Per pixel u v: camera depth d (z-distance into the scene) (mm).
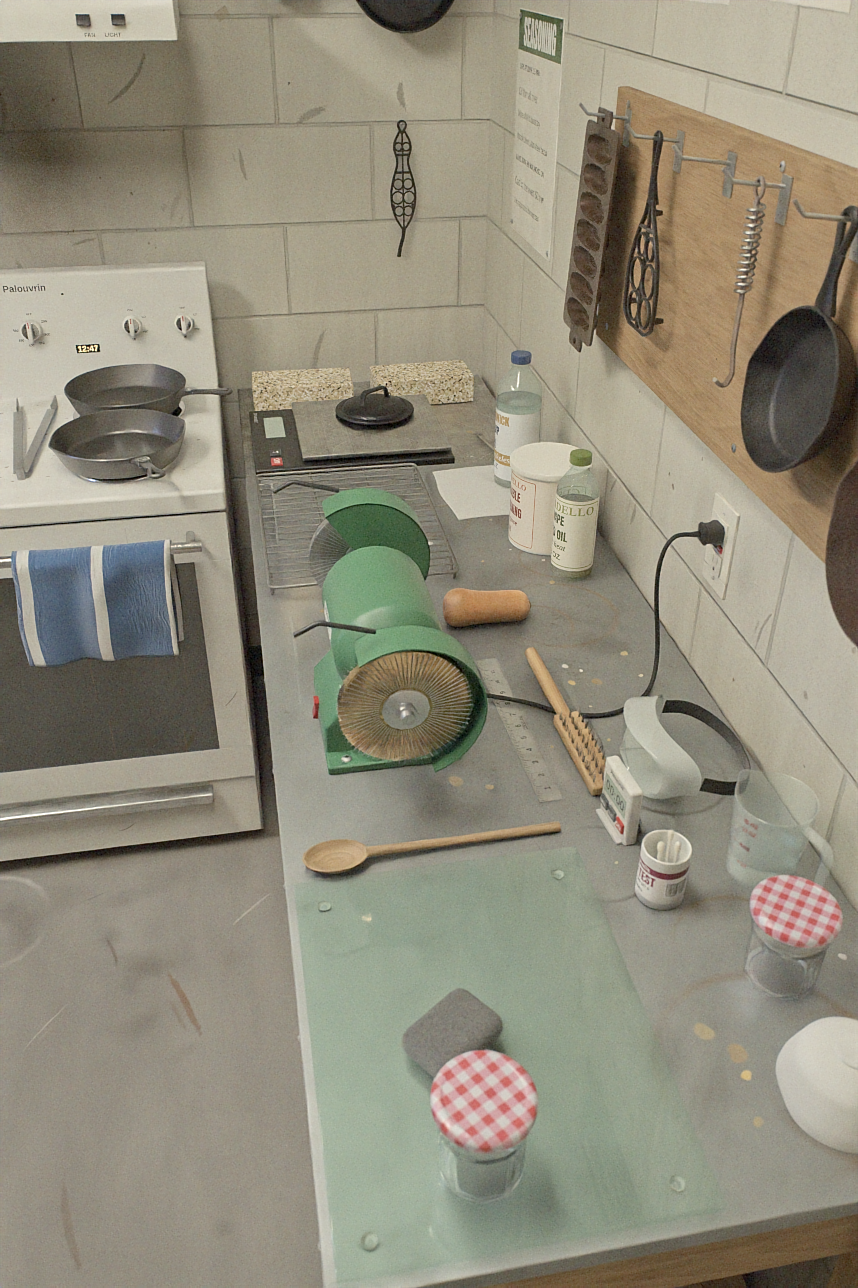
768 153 1158
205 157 2310
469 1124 823
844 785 1169
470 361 2673
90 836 2388
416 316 2586
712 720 1396
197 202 2357
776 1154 922
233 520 2598
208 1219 1773
